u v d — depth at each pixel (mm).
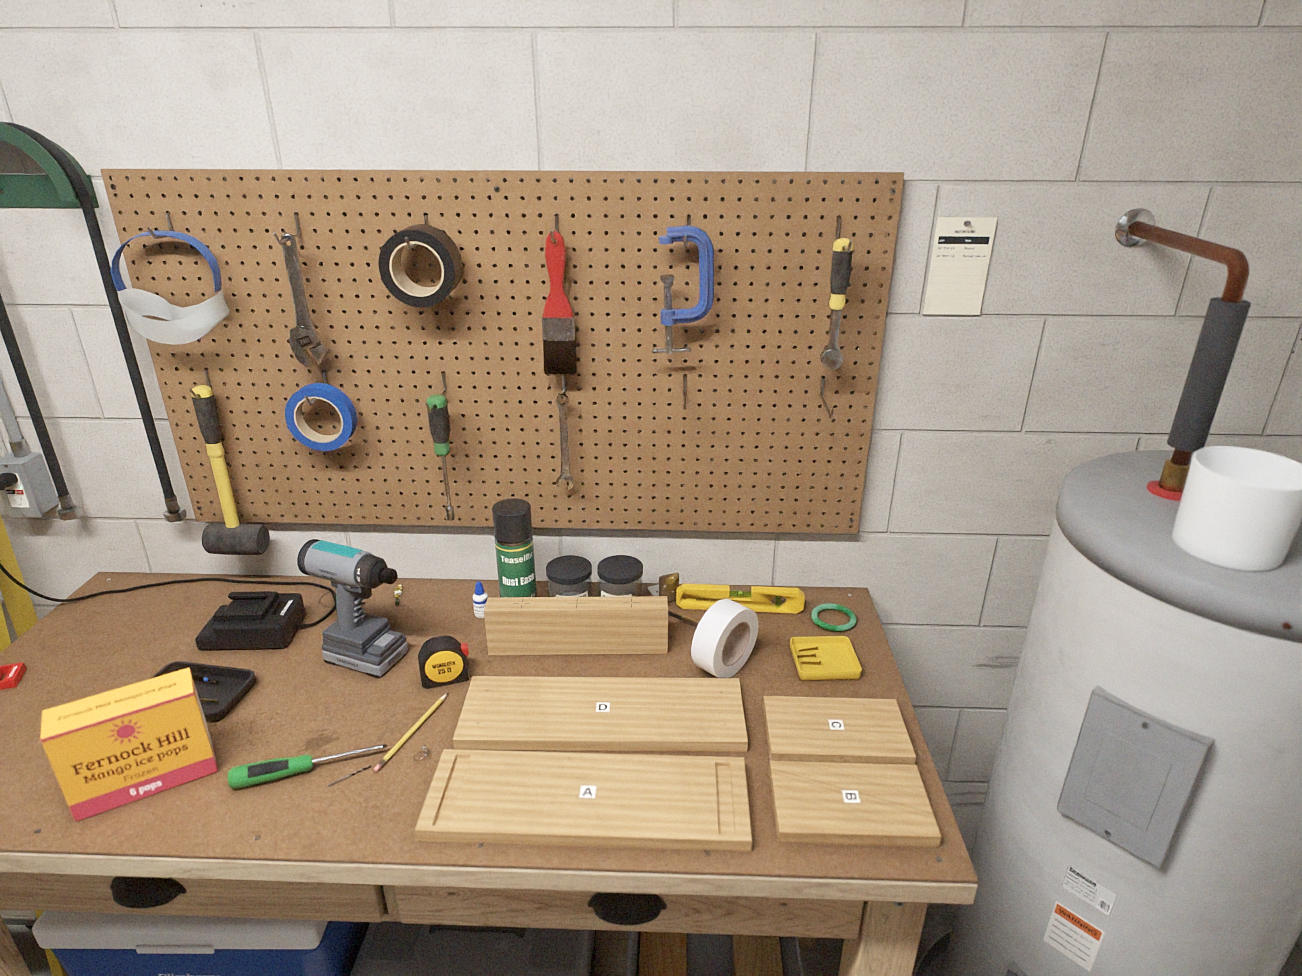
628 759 1128
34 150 1191
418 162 1254
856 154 1227
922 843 1019
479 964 1376
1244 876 1067
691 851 1015
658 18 1158
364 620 1350
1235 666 957
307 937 1260
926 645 1613
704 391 1373
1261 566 958
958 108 1194
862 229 1250
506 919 1106
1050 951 1268
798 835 1020
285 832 1040
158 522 1553
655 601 1353
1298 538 1036
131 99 1230
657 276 1292
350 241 1286
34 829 1044
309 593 1534
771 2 1145
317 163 1260
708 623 1268
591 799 1065
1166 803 1048
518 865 996
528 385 1380
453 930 1419
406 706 1253
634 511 1478
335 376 1385
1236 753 996
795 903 1071
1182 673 996
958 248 1275
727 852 1013
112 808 1072
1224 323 1032
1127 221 1249
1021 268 1290
